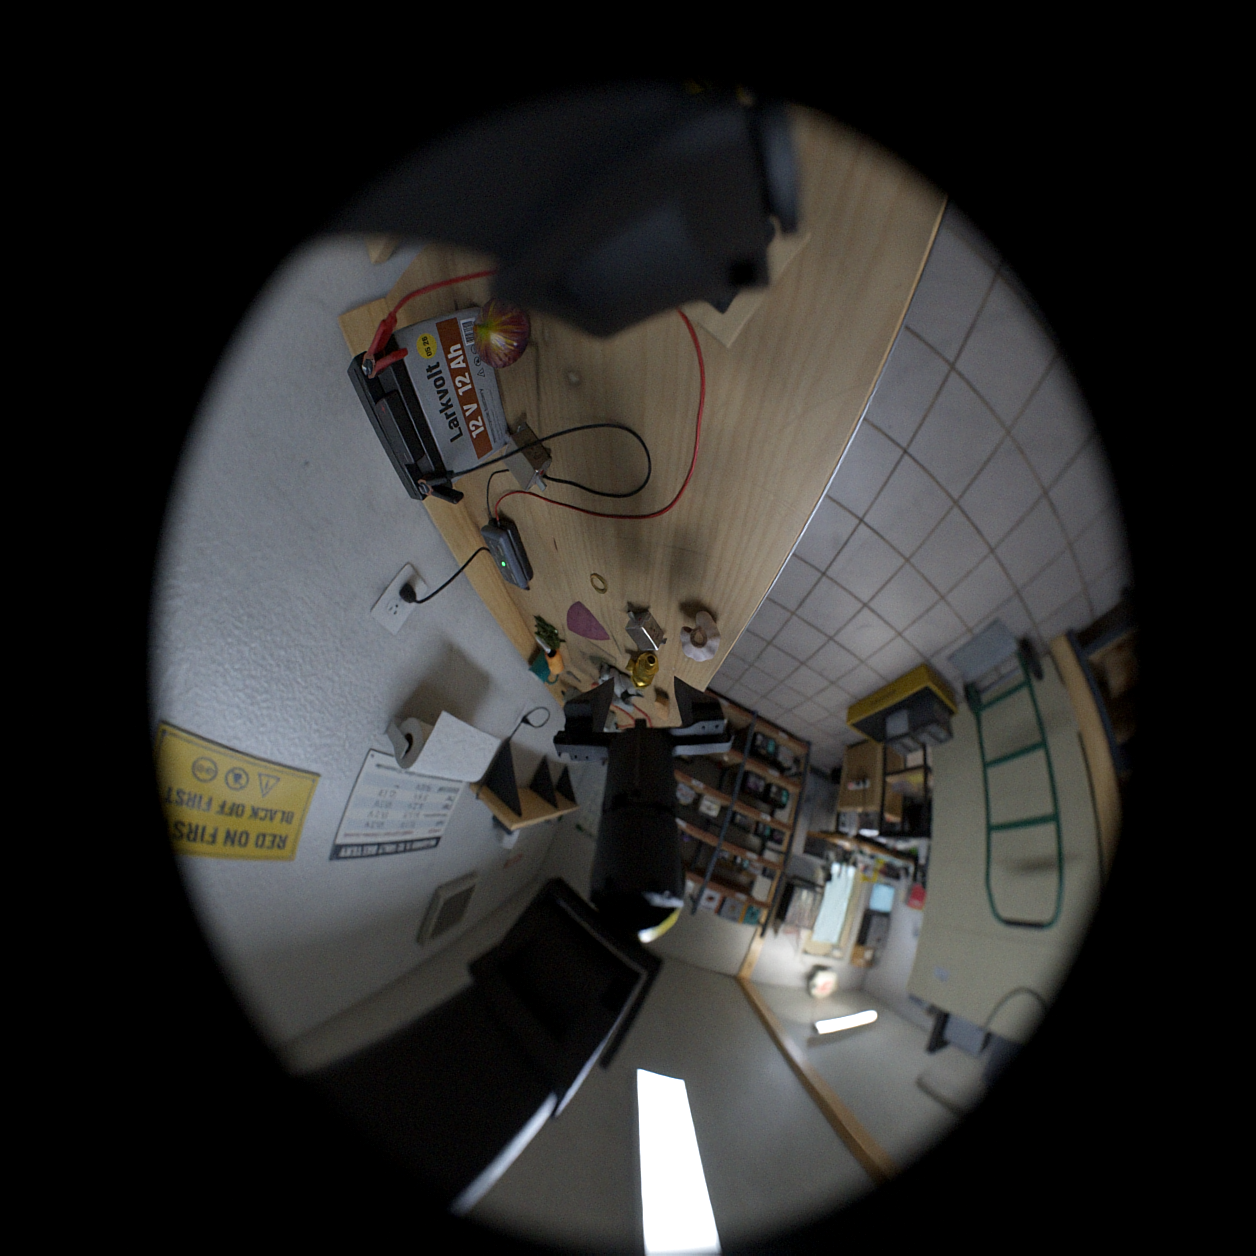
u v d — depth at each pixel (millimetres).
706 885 1570
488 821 863
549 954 66
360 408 111
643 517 235
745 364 95
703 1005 1051
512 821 667
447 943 637
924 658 790
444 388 112
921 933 419
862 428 433
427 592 371
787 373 87
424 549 329
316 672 171
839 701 1456
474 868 813
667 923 104
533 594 525
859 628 981
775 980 1425
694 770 2432
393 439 105
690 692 214
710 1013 972
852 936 1504
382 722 326
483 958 50
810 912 1631
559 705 1261
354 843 248
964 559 402
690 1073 479
